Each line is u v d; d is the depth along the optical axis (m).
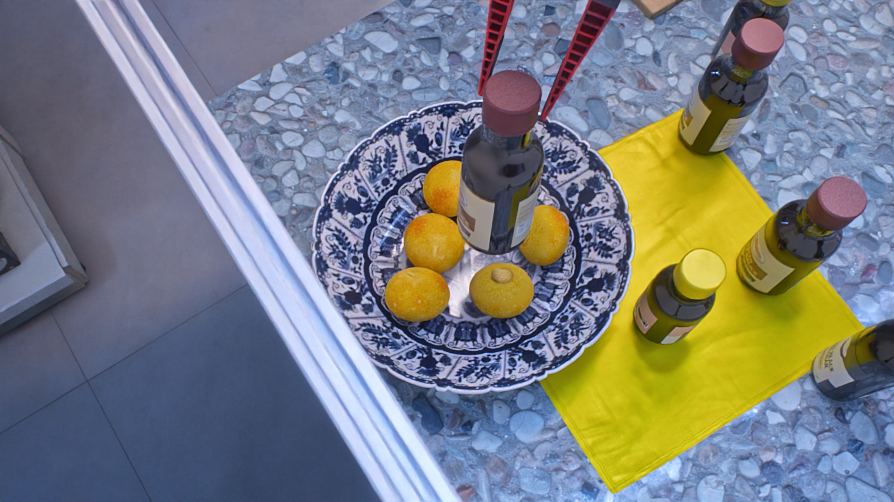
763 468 0.875
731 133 0.958
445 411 0.905
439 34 1.089
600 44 1.077
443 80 1.063
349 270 0.923
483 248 0.773
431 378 0.851
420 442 0.330
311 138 1.036
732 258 0.962
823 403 0.898
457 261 0.927
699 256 0.784
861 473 0.870
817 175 1.000
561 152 0.954
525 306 0.897
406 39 1.087
